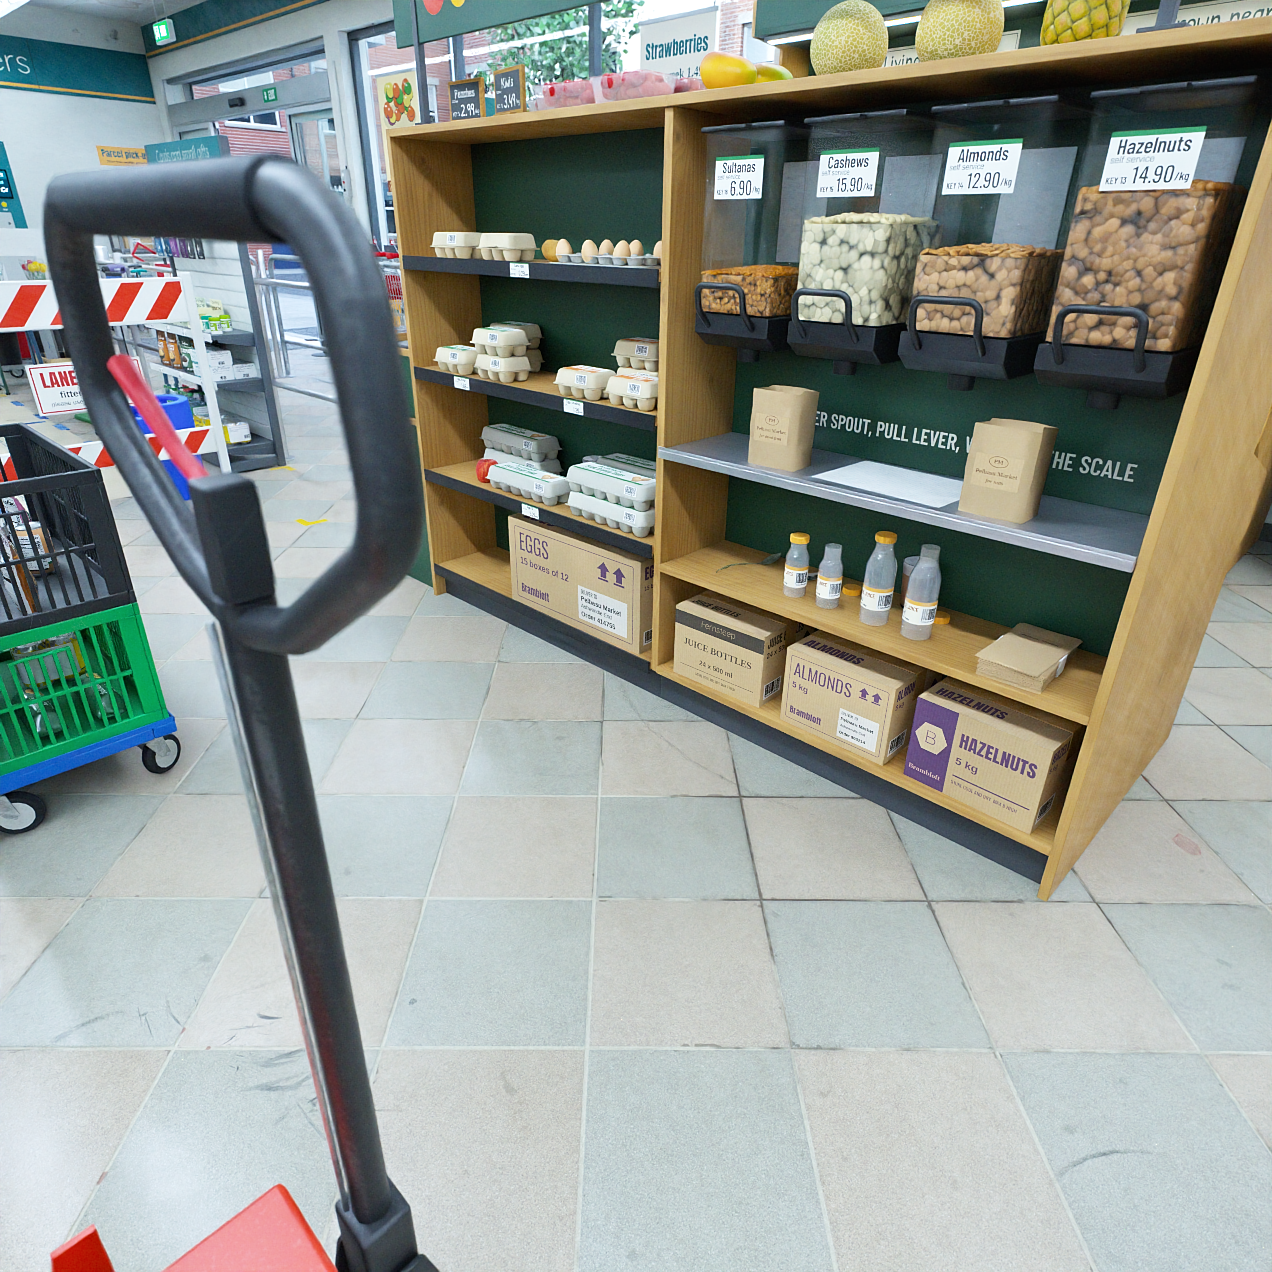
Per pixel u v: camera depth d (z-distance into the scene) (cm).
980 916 161.9
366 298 29.7
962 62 130.8
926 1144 121.6
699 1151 120.2
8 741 171.1
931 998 144.5
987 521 152.6
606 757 209.1
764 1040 136.7
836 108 171.5
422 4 212.8
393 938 155.4
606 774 202.5
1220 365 124.2
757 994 144.8
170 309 363.5
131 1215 112.1
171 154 429.9
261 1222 71.8
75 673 175.9
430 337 265.5
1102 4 126.9
